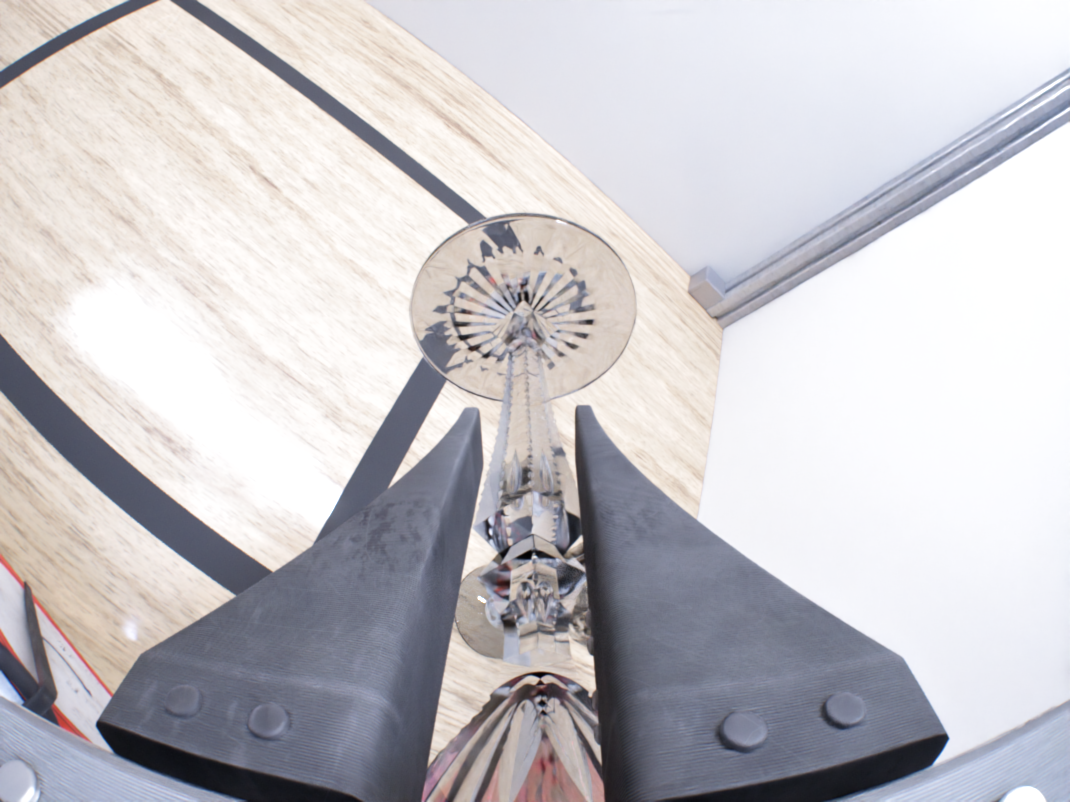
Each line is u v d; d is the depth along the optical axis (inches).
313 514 13.68
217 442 12.74
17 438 9.15
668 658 2.07
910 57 17.81
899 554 14.09
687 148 25.38
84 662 5.70
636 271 27.46
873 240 23.69
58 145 11.62
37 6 11.30
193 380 12.86
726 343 29.66
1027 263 14.78
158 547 10.80
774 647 2.05
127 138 13.40
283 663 2.00
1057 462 10.74
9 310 9.72
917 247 20.79
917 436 16.00
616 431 21.96
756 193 25.87
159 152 14.08
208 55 16.41
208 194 14.85
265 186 16.30
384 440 15.81
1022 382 13.12
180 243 13.78
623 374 23.60
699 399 26.49
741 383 26.38
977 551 11.80
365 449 15.34
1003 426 13.09
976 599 10.99
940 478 14.31
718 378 28.27
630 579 2.61
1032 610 9.27
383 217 18.93
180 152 14.59
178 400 12.41
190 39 16.06
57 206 11.31
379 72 21.87
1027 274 14.60
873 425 18.00
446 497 3.50
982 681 9.38
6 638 2.98
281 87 18.14
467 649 14.74
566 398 20.98
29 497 8.96
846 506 16.98
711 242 28.82
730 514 21.53
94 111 12.73
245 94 16.97
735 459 23.38
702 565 2.67
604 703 2.24
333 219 17.56
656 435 23.40
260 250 15.44
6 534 8.22
